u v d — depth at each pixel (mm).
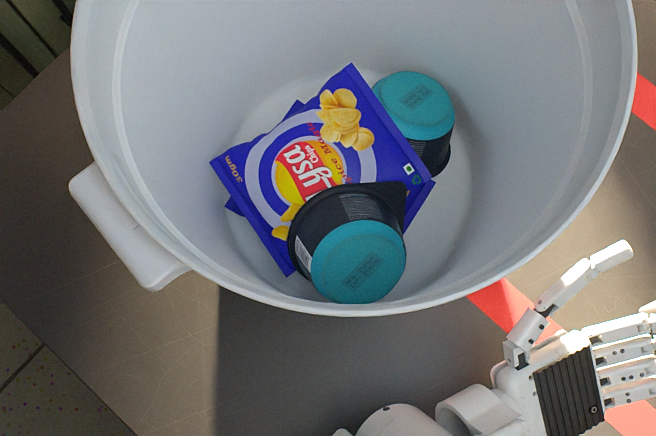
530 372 645
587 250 805
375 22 744
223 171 745
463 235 791
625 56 460
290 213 719
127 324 790
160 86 599
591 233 809
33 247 809
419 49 760
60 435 1520
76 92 450
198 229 601
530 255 427
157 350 784
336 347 783
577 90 527
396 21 733
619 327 673
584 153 492
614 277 798
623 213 814
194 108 686
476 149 782
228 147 811
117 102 512
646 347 680
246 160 729
